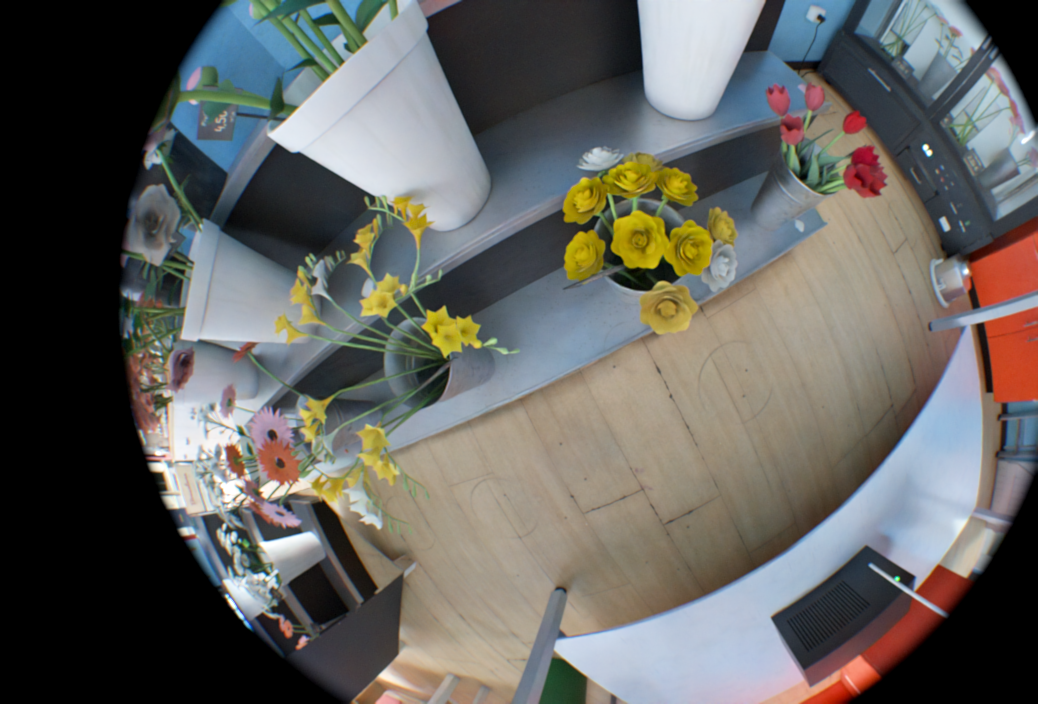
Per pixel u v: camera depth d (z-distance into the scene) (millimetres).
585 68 418
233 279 193
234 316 199
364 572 451
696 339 777
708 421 726
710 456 703
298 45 94
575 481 719
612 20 332
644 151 416
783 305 773
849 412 672
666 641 374
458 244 407
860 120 328
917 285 720
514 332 659
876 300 737
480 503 717
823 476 636
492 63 333
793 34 743
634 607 591
